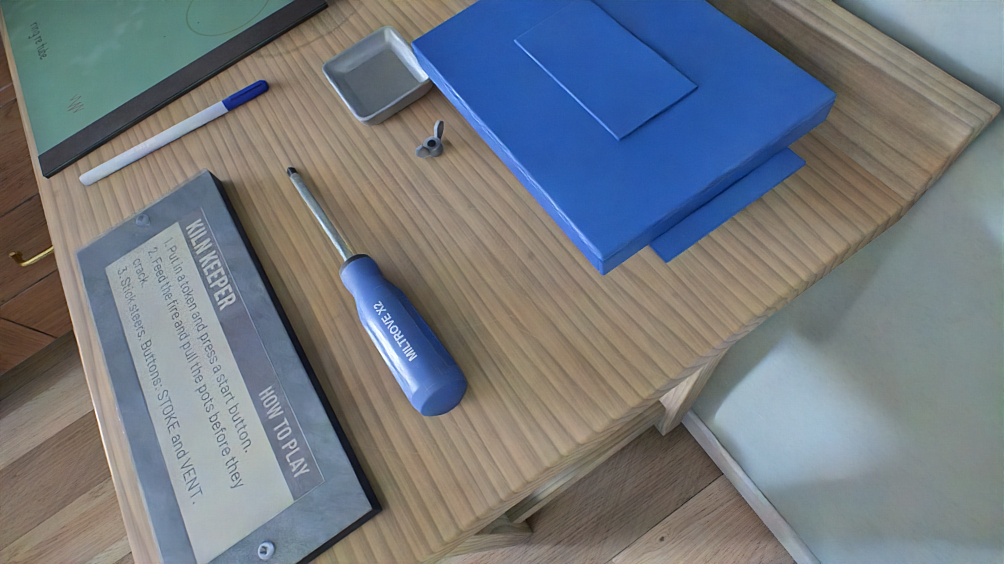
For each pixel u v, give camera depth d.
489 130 0.266
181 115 0.413
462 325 0.300
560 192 0.243
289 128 0.386
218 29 0.442
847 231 0.283
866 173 0.294
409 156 0.356
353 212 0.345
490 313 0.300
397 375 0.272
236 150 0.387
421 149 0.339
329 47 0.415
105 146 0.414
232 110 0.405
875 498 0.584
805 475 0.722
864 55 0.255
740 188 0.245
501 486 0.261
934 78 0.243
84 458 1.312
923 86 0.243
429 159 0.352
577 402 0.271
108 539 1.217
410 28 0.407
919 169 0.265
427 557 0.256
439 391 0.256
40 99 0.447
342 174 0.360
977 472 0.410
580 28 0.280
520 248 0.313
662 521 1.038
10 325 1.131
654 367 0.272
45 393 1.410
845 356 0.474
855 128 0.284
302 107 0.393
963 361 0.356
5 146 0.883
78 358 1.438
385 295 0.287
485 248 0.317
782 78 0.248
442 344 0.297
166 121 0.413
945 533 0.501
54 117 0.434
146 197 0.384
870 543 0.666
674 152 0.241
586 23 0.281
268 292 0.318
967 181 0.280
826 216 0.288
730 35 0.263
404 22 0.411
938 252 0.323
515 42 0.285
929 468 0.462
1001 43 0.229
